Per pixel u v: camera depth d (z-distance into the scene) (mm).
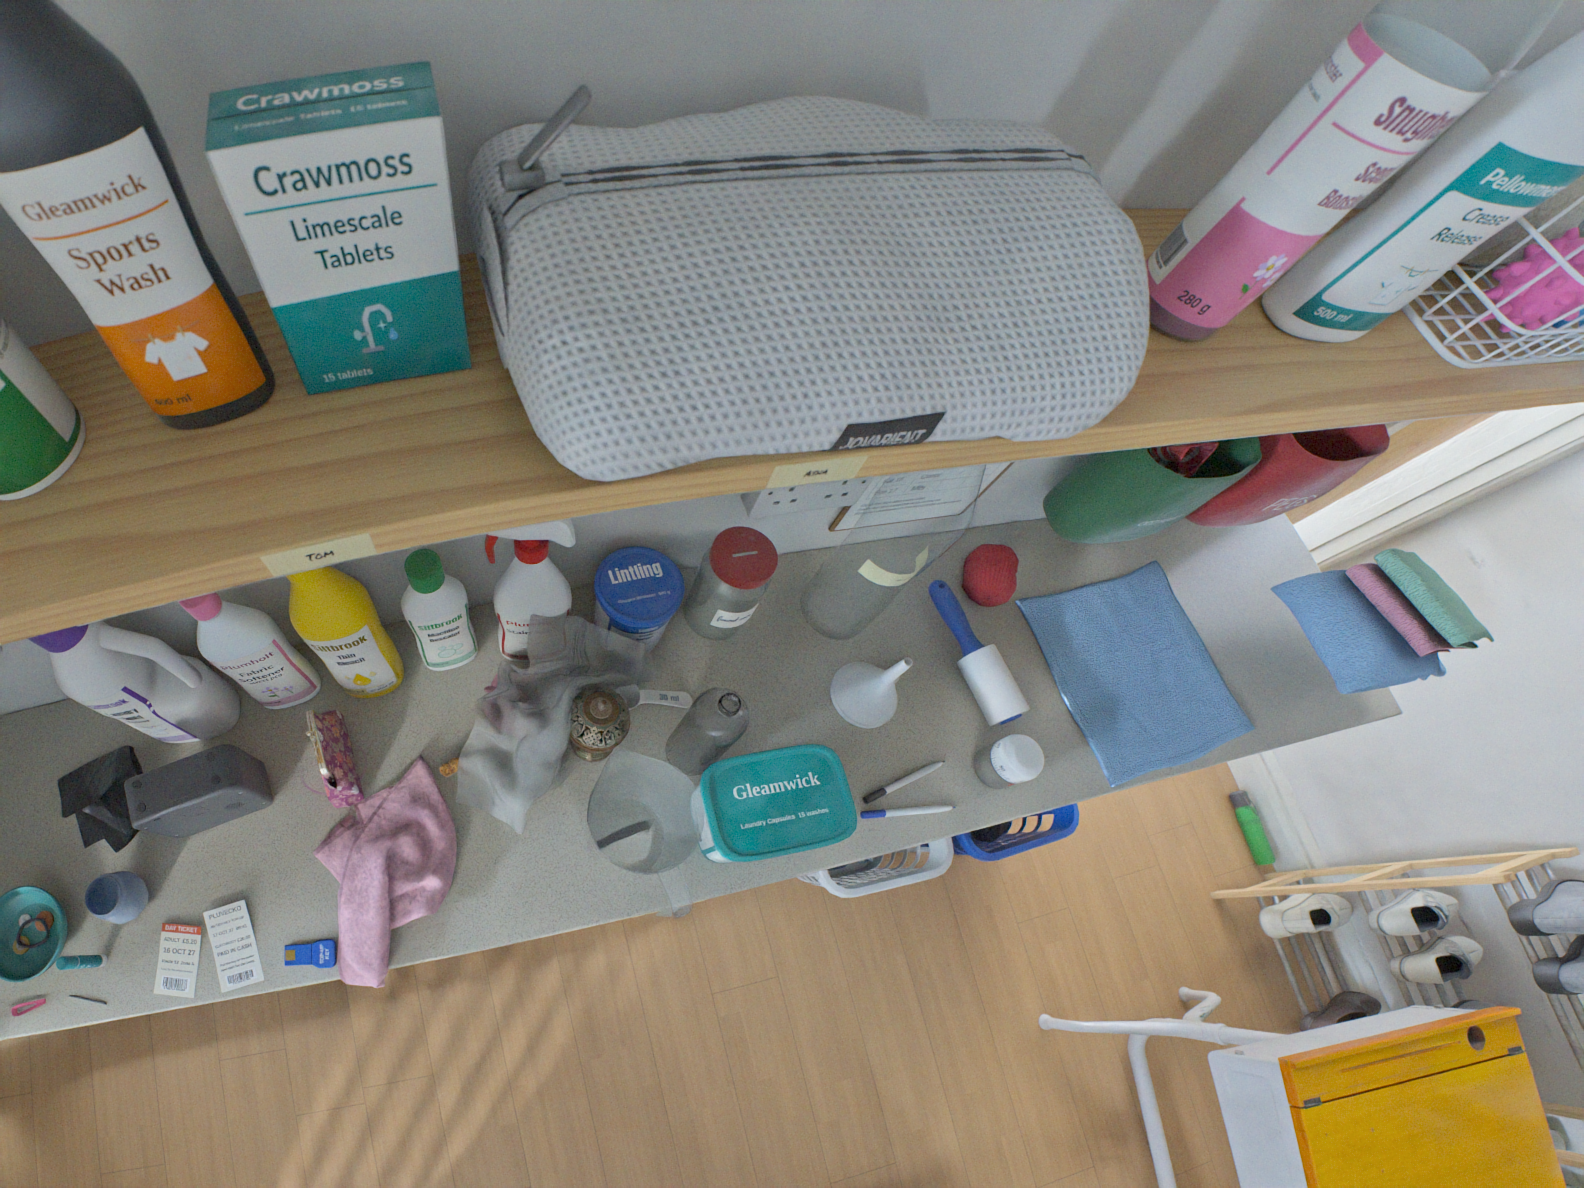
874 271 224
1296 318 329
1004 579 720
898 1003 1468
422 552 559
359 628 579
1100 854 1565
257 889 676
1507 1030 864
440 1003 1473
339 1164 1372
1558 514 929
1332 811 1399
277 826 695
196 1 212
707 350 225
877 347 230
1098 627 764
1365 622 640
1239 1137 941
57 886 675
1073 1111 1391
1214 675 747
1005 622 769
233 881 678
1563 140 220
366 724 727
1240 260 283
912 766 715
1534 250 313
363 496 293
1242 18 267
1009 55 278
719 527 708
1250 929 1506
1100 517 652
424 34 240
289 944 661
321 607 537
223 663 593
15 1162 1356
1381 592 628
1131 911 1523
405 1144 1386
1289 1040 968
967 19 261
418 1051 1443
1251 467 586
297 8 222
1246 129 325
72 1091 1404
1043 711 735
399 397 311
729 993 1479
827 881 1283
